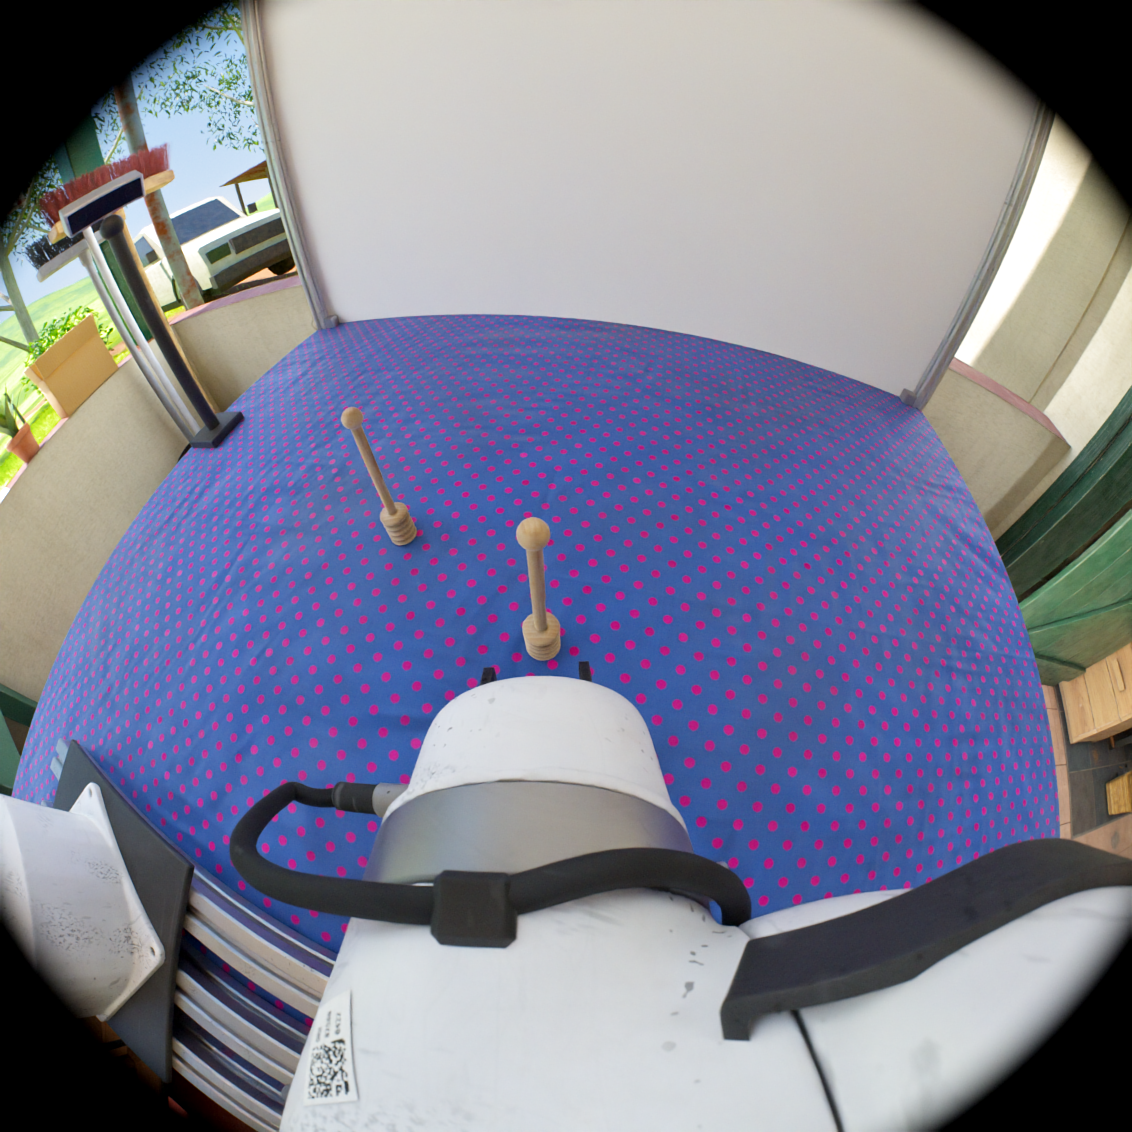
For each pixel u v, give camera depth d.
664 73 0.196
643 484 0.305
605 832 0.058
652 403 0.369
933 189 0.196
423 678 0.218
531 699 0.107
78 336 0.381
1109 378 0.268
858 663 0.223
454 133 0.278
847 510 0.299
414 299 0.487
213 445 0.343
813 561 0.268
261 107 0.187
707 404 0.373
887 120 0.157
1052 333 0.433
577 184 0.329
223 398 0.913
